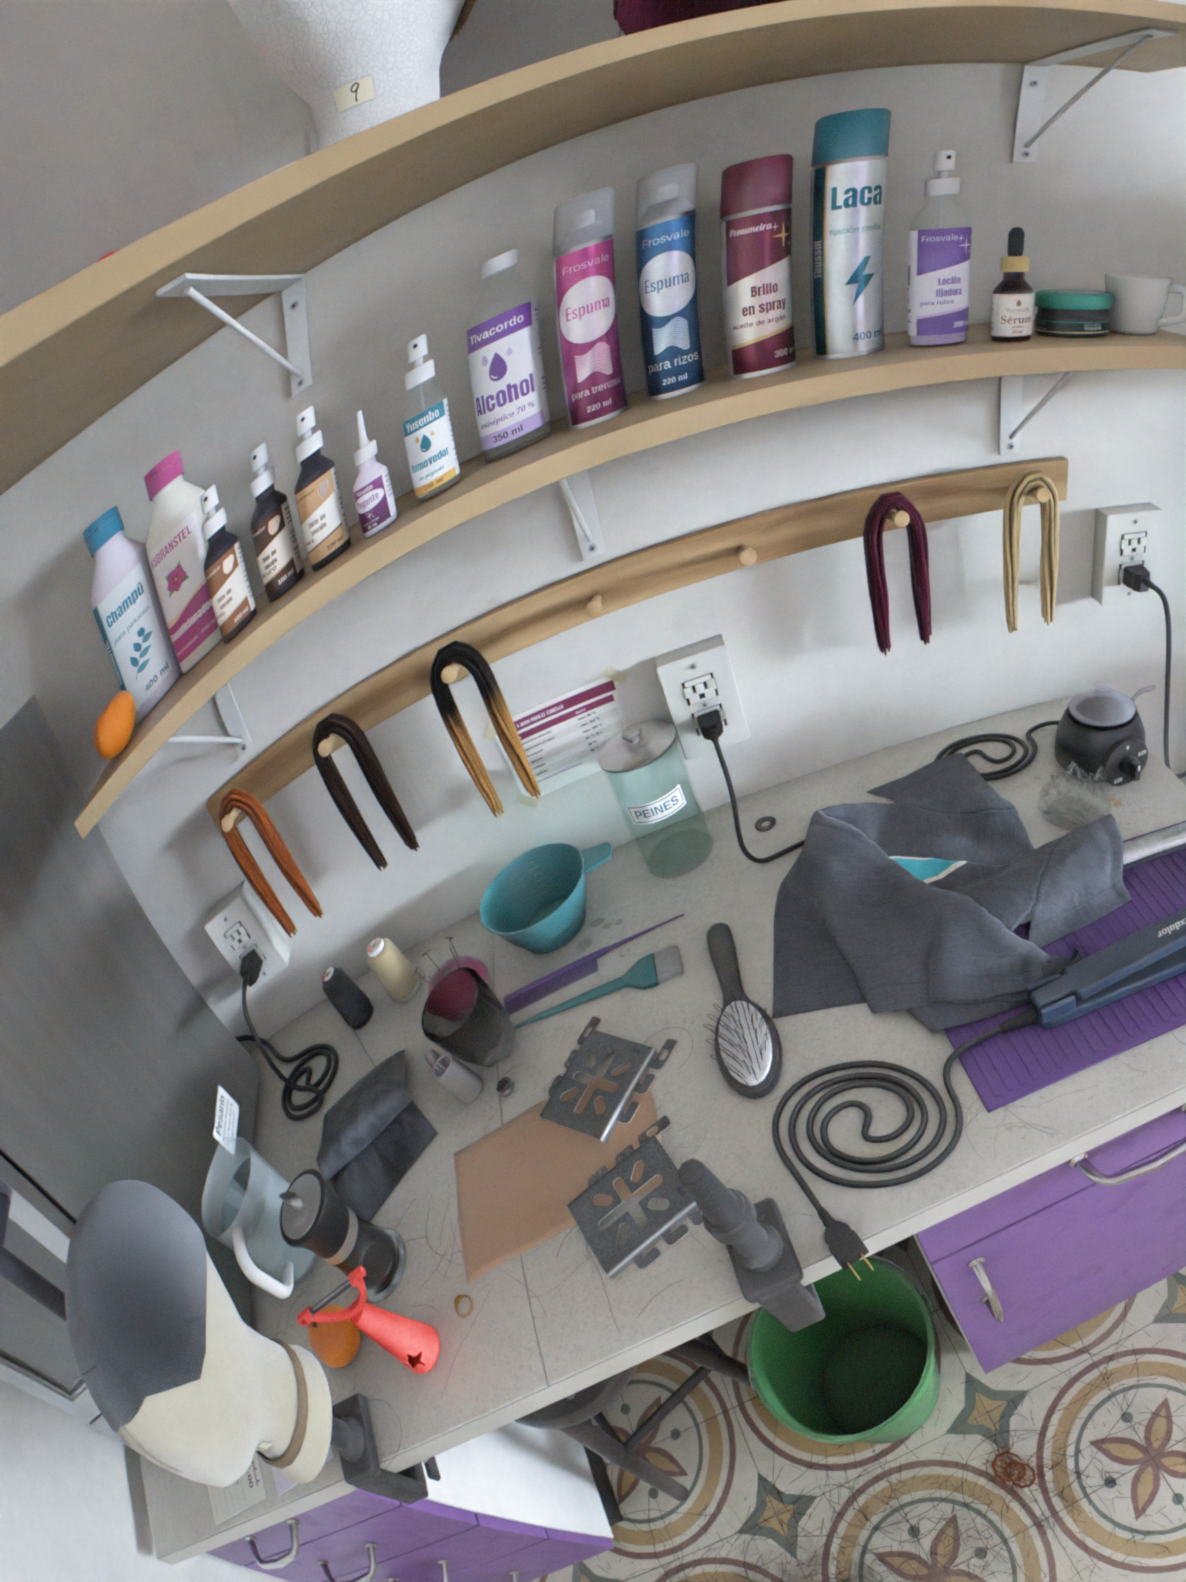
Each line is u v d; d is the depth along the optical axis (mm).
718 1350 1039
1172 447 810
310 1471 312
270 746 408
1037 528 815
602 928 735
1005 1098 682
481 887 718
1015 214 499
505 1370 487
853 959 713
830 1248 576
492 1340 497
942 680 911
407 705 509
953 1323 1339
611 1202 581
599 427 381
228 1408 223
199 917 426
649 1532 1048
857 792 883
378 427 295
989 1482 1199
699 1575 1029
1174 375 731
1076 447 755
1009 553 768
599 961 712
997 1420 1257
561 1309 525
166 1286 188
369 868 595
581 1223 557
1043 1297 1066
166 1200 222
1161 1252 1207
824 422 593
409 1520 550
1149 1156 887
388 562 312
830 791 880
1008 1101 681
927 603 762
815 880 739
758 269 365
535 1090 624
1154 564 902
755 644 737
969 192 458
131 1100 275
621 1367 531
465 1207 550
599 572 561
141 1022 306
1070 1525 1176
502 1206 559
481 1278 522
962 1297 903
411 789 581
